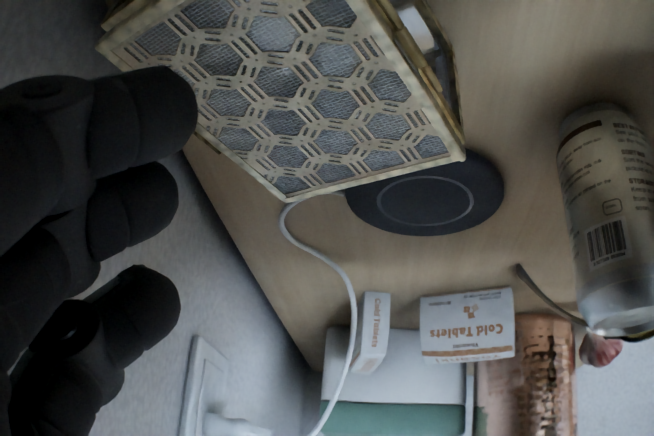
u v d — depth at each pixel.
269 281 0.457
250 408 0.482
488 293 0.430
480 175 0.267
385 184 0.283
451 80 0.192
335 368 0.531
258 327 0.516
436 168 0.265
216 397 0.360
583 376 0.743
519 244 0.357
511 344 0.399
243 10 0.125
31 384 0.064
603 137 0.204
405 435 0.494
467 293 0.439
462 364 0.522
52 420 0.062
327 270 0.424
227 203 0.338
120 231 0.075
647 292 0.169
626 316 0.190
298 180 0.213
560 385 0.440
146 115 0.062
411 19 0.188
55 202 0.054
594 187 0.199
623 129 0.202
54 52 0.177
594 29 0.180
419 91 0.148
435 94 0.155
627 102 0.214
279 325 0.613
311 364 0.747
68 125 0.052
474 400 0.491
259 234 0.375
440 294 0.450
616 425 0.692
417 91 0.148
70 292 0.072
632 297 0.172
